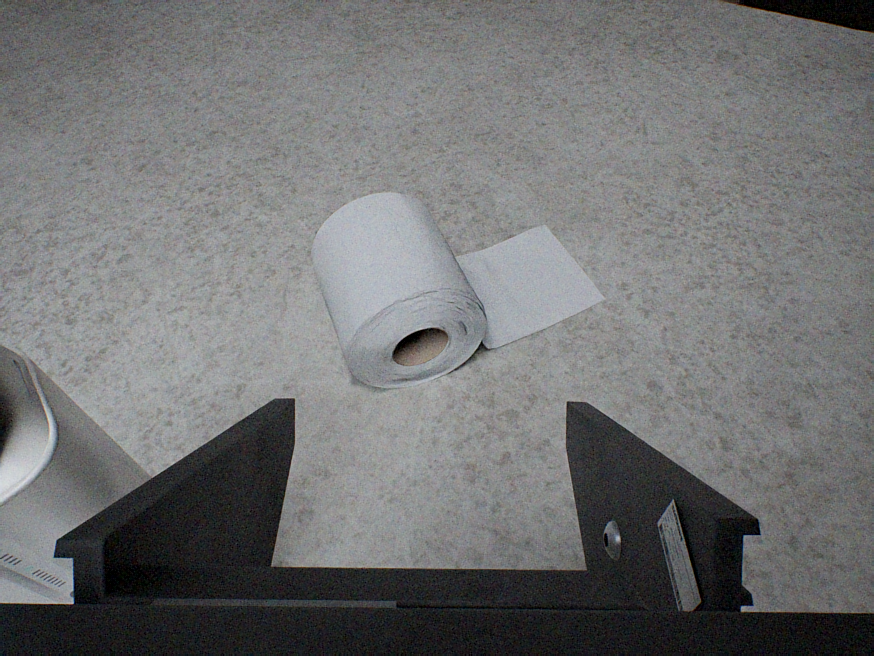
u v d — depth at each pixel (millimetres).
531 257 336
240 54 471
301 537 252
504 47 463
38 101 444
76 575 58
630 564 92
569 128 403
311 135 409
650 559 84
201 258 346
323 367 300
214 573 63
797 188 361
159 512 69
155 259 347
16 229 366
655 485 83
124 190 383
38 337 318
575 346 302
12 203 380
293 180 383
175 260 346
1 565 125
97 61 473
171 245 353
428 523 253
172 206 373
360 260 259
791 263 328
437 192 371
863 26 2123
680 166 377
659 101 416
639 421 277
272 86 444
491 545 247
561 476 263
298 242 351
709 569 66
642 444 98
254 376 299
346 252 265
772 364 292
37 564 132
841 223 344
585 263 333
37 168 399
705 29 467
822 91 416
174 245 353
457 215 359
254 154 399
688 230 345
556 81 434
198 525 81
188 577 62
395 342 257
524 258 336
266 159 396
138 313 325
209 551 85
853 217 346
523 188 370
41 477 117
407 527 253
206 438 280
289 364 302
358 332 249
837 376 286
